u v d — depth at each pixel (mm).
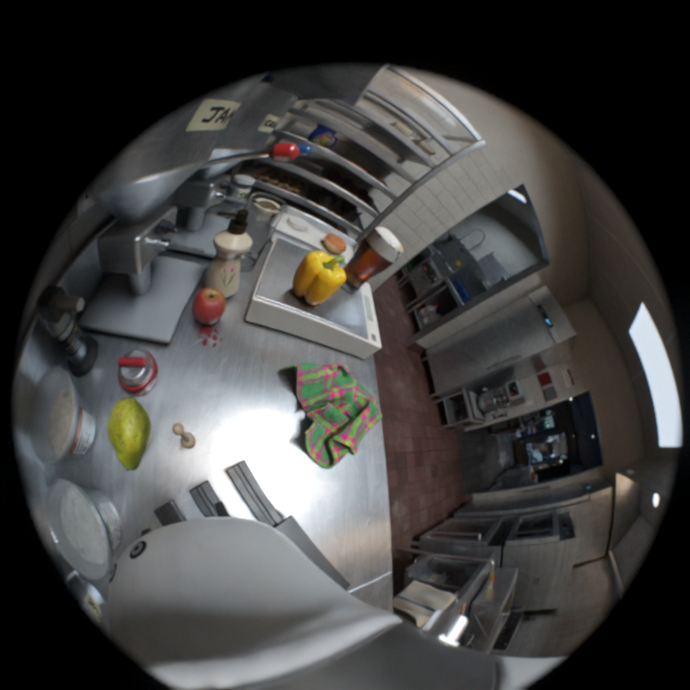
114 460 137
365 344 436
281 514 270
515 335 1573
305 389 351
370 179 456
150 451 181
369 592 297
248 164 468
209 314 250
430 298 2654
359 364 486
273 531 51
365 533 346
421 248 1207
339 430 363
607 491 557
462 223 2749
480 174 514
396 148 403
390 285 3038
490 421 2325
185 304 245
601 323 955
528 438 5816
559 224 546
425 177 409
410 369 2434
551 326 1222
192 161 52
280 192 479
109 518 89
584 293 1065
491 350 1806
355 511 350
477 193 664
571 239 593
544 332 1294
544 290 1237
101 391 140
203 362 265
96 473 109
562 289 1188
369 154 454
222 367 284
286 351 370
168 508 156
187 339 254
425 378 2621
